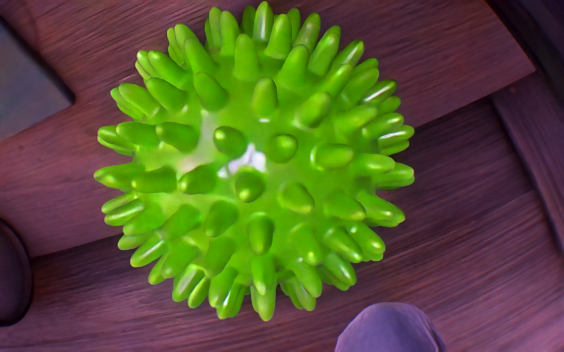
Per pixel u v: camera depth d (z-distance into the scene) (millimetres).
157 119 129
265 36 135
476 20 168
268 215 112
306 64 115
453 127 221
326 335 183
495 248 168
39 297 271
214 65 125
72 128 196
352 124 113
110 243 275
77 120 193
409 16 167
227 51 130
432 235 194
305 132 114
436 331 69
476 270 167
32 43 169
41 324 258
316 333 186
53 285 273
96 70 178
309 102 110
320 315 191
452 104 198
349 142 117
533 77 200
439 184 208
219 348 201
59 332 250
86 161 209
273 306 119
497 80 190
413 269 183
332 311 189
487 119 213
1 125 185
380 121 119
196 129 119
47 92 176
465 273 169
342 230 116
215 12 140
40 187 219
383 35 173
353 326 74
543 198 162
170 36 146
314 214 114
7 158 206
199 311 225
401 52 178
